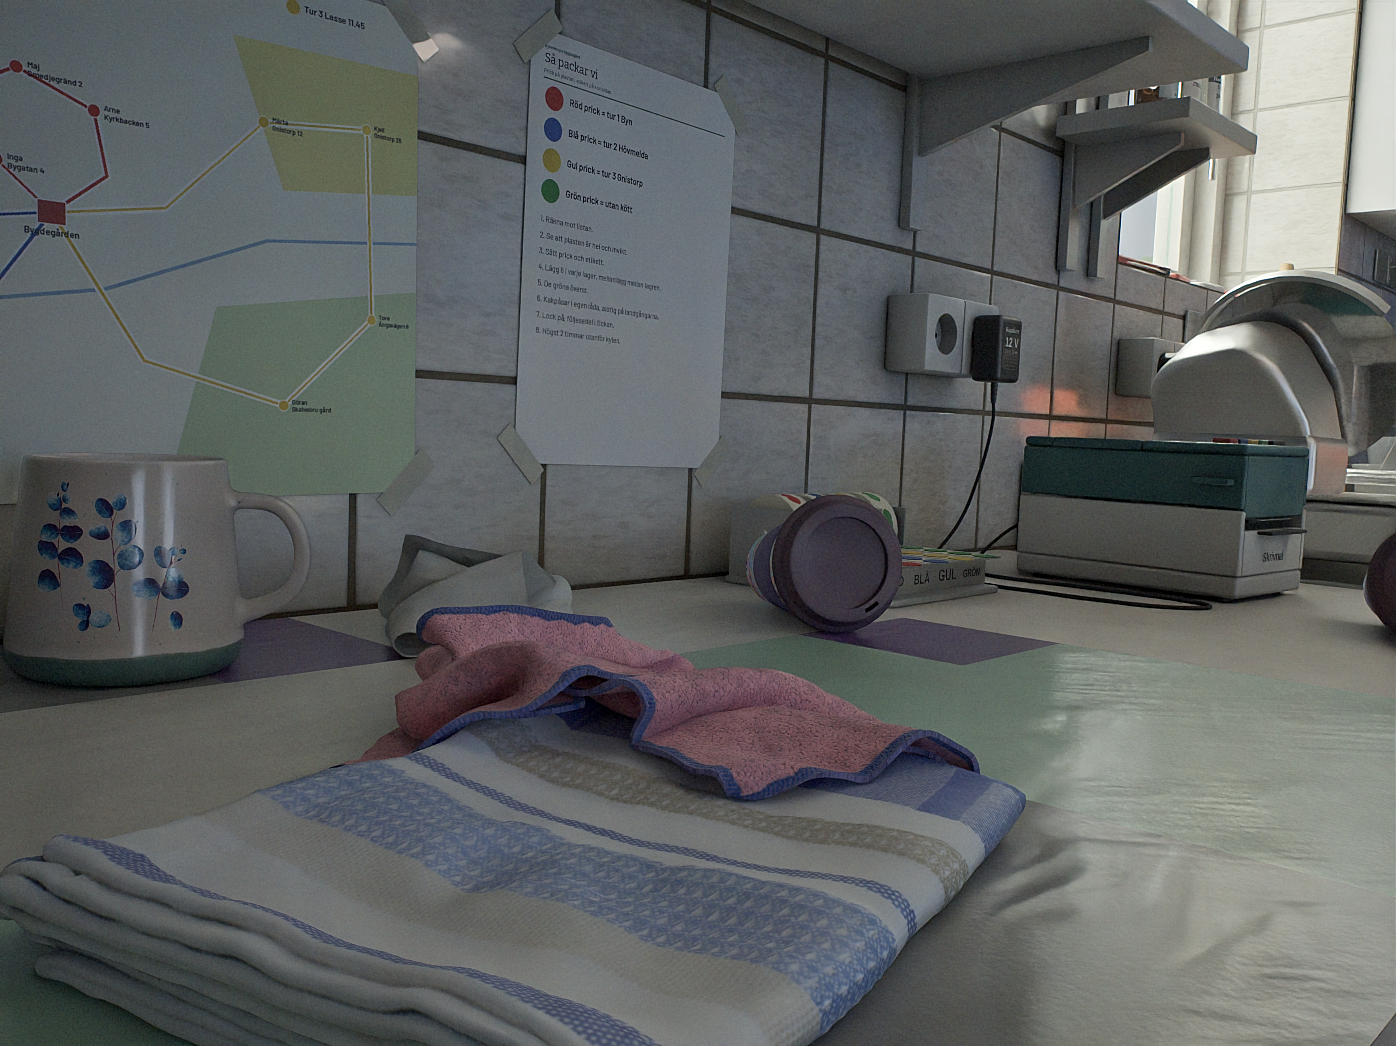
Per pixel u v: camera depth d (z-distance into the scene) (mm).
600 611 778
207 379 668
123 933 235
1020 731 504
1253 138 1353
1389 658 726
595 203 863
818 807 349
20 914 255
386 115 735
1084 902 320
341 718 481
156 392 648
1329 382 1309
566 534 871
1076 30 976
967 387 1259
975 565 954
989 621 809
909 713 529
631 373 903
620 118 874
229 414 679
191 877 267
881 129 1110
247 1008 220
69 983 248
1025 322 1337
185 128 647
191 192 653
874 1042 242
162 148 639
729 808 342
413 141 750
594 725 412
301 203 699
